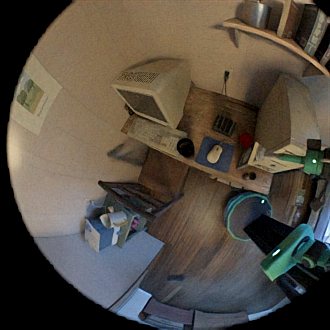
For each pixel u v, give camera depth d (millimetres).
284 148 268
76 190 444
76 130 402
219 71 597
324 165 98
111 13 183
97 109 506
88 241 357
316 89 292
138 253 654
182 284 720
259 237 566
